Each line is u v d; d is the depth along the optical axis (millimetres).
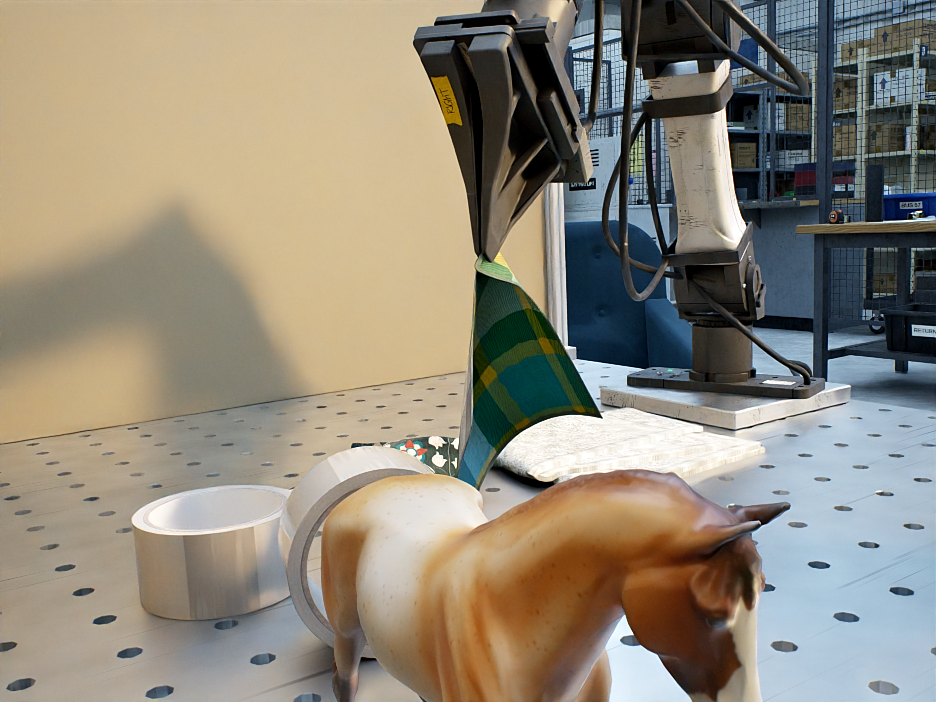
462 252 1260
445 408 1036
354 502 288
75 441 954
